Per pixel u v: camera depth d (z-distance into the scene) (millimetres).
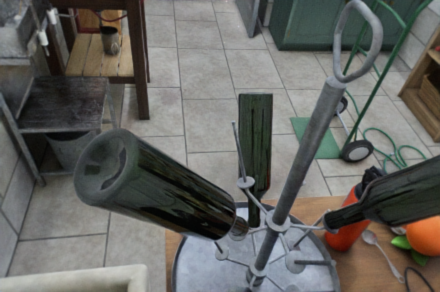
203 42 3136
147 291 761
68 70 2022
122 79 2080
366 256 839
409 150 2376
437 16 2829
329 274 791
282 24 3036
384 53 3311
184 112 2426
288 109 2567
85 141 1805
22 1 1545
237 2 3714
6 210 1549
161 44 3036
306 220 893
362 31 1987
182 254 790
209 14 3540
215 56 2990
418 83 2724
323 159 2233
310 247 836
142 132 2243
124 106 2406
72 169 1833
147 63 2498
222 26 3388
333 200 948
